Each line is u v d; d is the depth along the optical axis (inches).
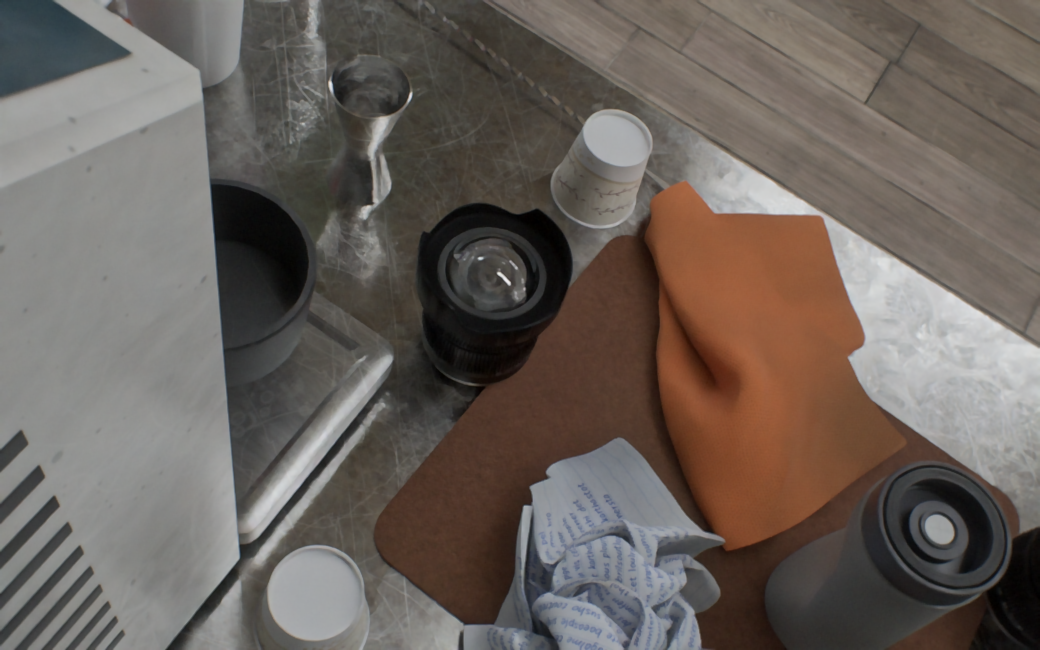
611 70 72.48
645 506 22.32
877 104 75.99
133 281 9.75
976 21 82.45
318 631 18.87
